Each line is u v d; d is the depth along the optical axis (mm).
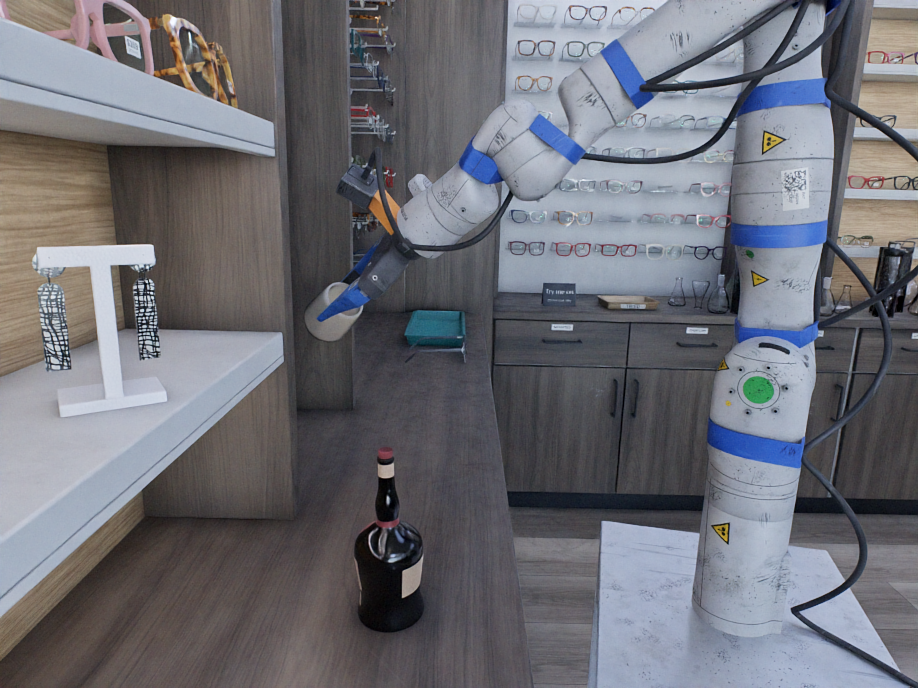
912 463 2282
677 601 736
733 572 667
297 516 739
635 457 2278
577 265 2535
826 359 2192
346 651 521
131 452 370
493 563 653
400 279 2019
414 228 723
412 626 554
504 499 793
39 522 289
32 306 529
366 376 1318
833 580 784
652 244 2368
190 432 450
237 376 543
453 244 748
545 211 2342
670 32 580
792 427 614
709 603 693
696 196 2472
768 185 594
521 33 2336
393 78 1879
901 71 2200
